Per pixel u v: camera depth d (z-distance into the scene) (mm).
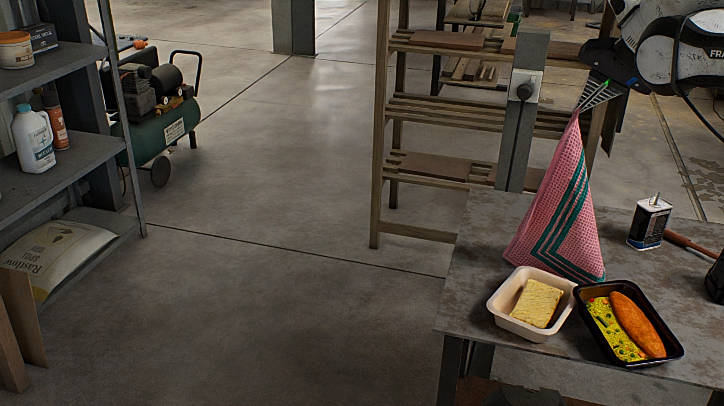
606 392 2131
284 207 3210
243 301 2526
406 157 2917
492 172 2795
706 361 1080
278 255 2822
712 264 1343
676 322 1170
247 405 2048
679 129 4268
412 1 7937
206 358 2236
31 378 2134
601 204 3306
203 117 4287
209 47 5849
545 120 2634
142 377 2149
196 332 2356
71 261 2471
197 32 6334
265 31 6426
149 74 3200
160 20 6758
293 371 2188
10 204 2173
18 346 2029
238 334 2351
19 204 2175
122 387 2107
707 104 4728
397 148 3043
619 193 3421
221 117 4294
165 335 2338
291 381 2146
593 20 7184
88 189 3084
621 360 1028
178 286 2605
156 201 3238
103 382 2125
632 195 3403
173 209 3169
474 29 5276
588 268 1225
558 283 1213
